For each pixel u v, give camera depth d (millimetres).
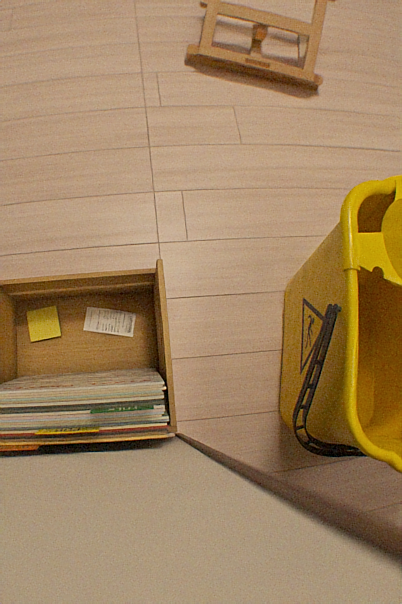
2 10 1304
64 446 860
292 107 1200
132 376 817
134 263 1074
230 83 1215
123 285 993
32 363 1002
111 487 335
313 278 833
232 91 1208
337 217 1113
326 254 766
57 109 1184
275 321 1044
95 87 1204
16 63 1232
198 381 1009
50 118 1176
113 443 877
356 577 107
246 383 1009
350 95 1223
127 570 143
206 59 1208
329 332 659
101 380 780
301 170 1145
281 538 161
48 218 1100
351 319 609
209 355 1024
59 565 150
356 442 572
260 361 1021
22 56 1240
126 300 1040
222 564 141
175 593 119
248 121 1181
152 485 332
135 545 174
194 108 1188
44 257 1075
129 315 1029
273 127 1178
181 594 117
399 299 922
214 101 1196
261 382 1010
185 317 1044
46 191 1119
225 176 1135
